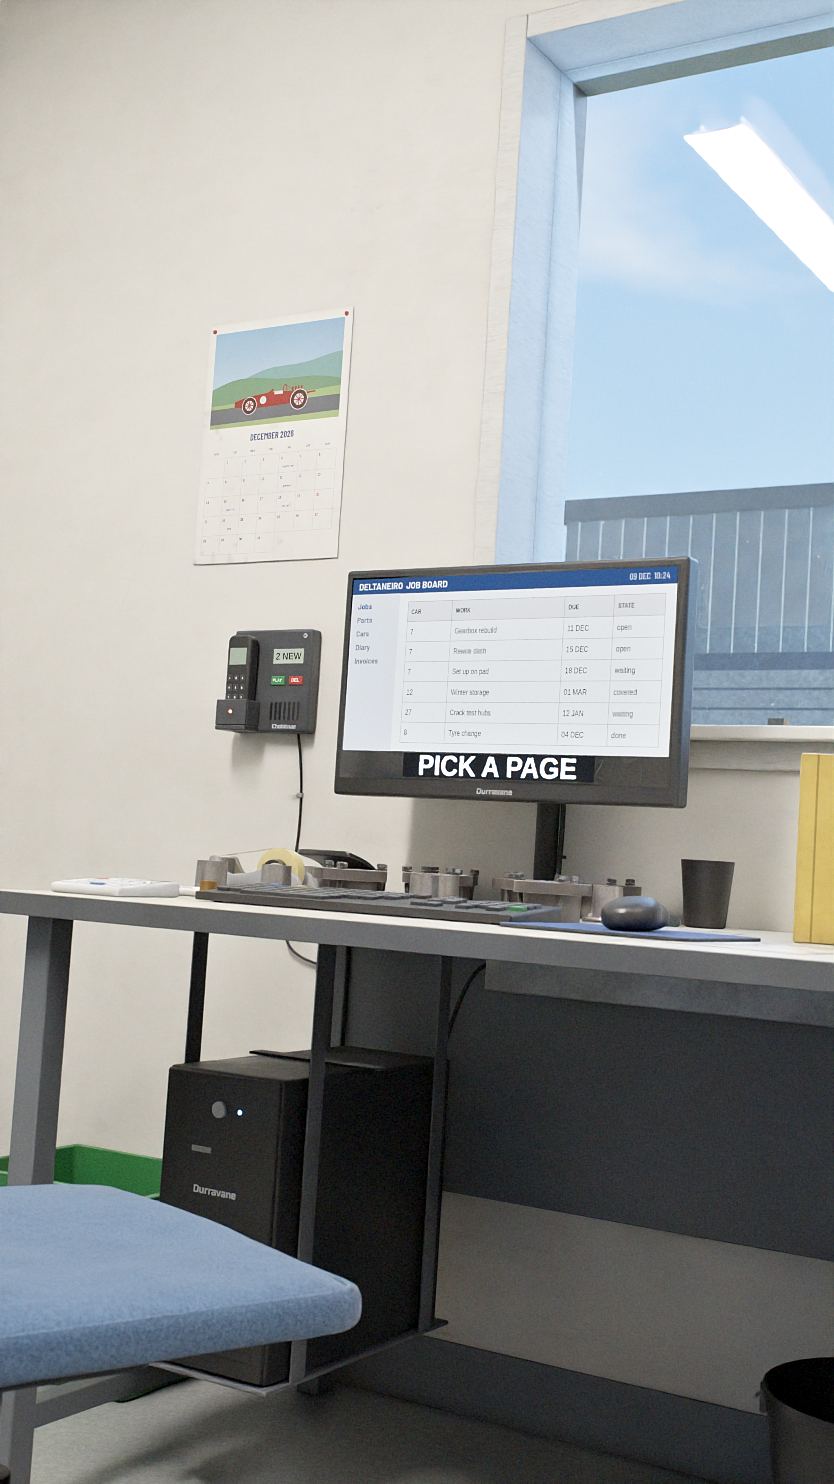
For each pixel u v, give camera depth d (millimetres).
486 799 2303
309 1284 1363
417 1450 2293
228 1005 2750
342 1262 2135
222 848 2788
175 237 2976
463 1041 2435
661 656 2183
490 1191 2389
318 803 2696
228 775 2796
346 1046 2436
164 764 2871
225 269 2908
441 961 2318
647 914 1756
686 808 2365
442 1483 2177
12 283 3181
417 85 2731
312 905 1964
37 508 3089
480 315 2625
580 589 2254
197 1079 2085
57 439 3079
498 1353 2430
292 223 2840
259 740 2770
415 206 2710
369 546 2692
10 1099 2982
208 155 2954
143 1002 2844
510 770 2283
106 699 2955
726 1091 2221
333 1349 2121
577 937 1645
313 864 2689
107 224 3066
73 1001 2927
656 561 2201
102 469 3013
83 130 3122
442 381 2650
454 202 2671
